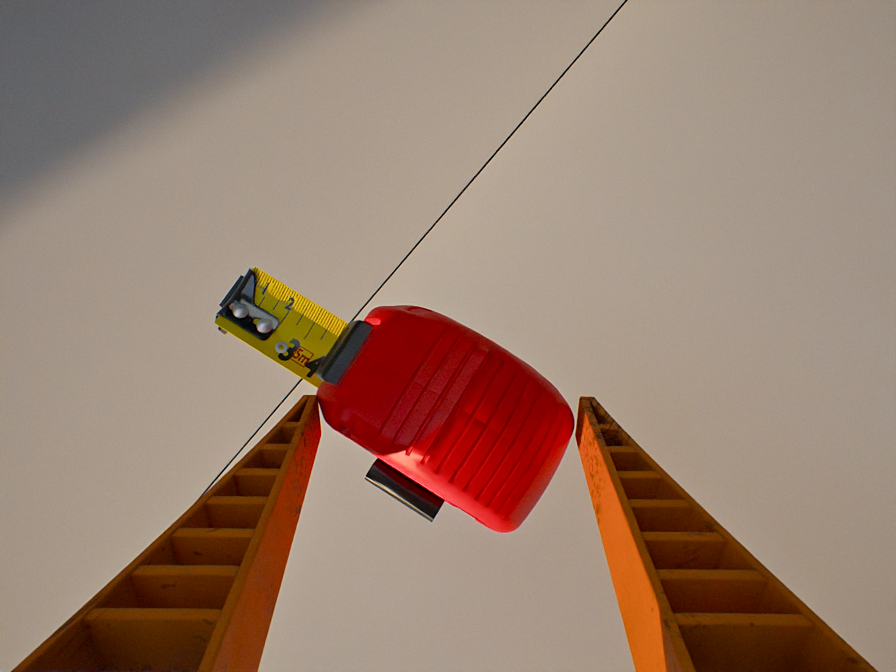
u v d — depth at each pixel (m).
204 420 0.503
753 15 0.372
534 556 0.310
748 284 0.300
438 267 0.464
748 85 0.351
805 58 0.335
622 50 0.435
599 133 0.414
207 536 0.129
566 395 0.340
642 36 0.428
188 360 0.470
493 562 0.324
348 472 0.429
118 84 0.362
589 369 0.337
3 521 0.480
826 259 0.281
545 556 0.306
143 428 0.485
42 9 0.331
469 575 0.330
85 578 0.539
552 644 0.285
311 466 0.175
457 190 0.484
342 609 0.378
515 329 0.386
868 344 0.255
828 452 0.247
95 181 0.383
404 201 0.471
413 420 0.158
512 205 0.440
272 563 0.136
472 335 0.166
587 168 0.407
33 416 0.445
